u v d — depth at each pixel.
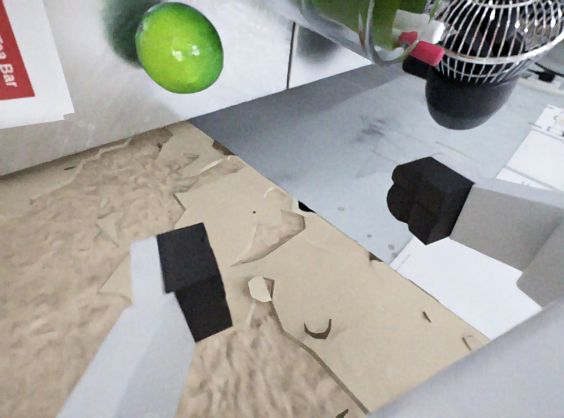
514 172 0.521
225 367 0.137
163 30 0.180
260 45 0.290
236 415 0.124
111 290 0.155
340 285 0.174
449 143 0.572
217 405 0.126
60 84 0.171
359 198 0.419
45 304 0.148
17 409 0.117
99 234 0.182
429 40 0.256
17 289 0.152
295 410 0.128
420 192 0.078
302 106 0.616
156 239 0.059
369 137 0.552
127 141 0.255
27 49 0.153
